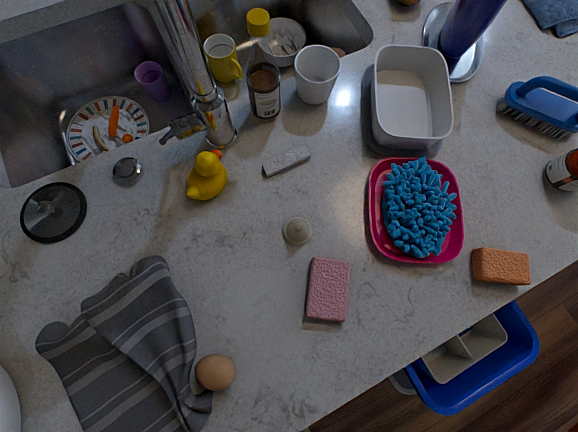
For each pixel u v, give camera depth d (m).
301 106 0.549
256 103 0.486
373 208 0.492
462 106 0.561
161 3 0.275
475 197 0.509
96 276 0.451
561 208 0.508
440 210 0.461
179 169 0.505
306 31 0.862
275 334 0.436
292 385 0.418
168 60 0.785
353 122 0.543
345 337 0.438
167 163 0.508
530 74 0.588
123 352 0.395
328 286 0.437
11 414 0.378
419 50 0.529
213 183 0.462
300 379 0.420
